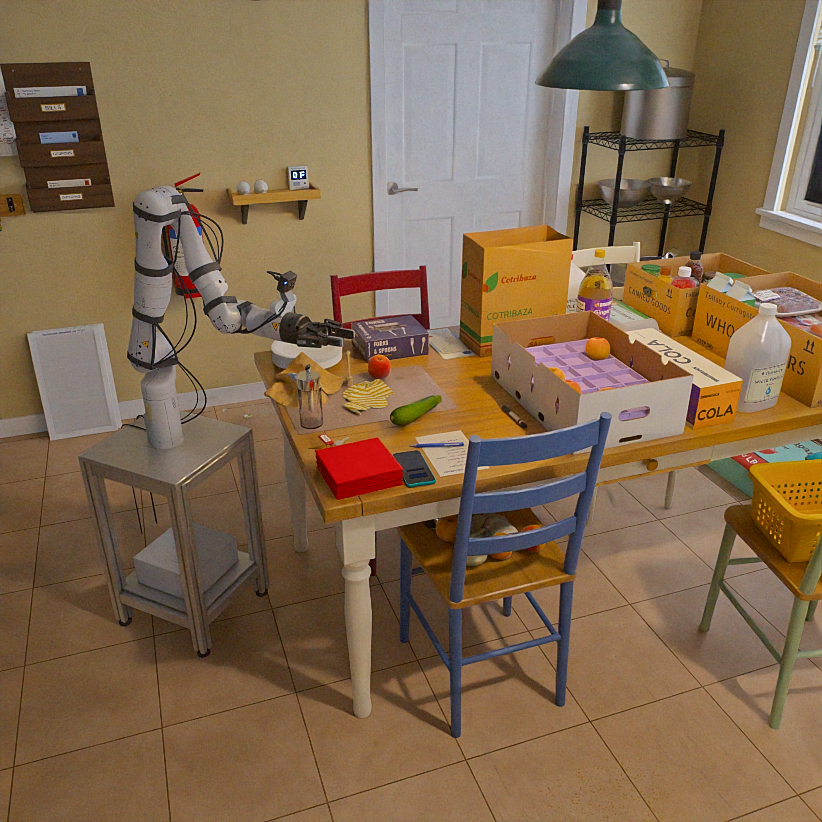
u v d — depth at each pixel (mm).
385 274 2720
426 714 2201
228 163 3405
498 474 1892
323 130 3476
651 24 3765
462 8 3561
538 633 2482
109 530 2354
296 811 1938
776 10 3394
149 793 1982
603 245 4231
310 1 3230
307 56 3319
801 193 3496
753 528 2210
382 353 2473
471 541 1849
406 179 3838
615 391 1923
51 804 1956
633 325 2574
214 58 3205
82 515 3053
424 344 2509
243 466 2402
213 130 3325
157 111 3222
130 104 3178
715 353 2532
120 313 3536
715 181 3842
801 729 2154
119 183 3295
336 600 2619
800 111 3377
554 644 2439
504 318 2473
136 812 1936
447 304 4223
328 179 3580
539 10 3680
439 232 4015
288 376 2296
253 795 1977
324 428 2092
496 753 2087
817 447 3279
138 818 1922
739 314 2399
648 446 2011
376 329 2523
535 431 2080
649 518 3032
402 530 2204
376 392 2266
